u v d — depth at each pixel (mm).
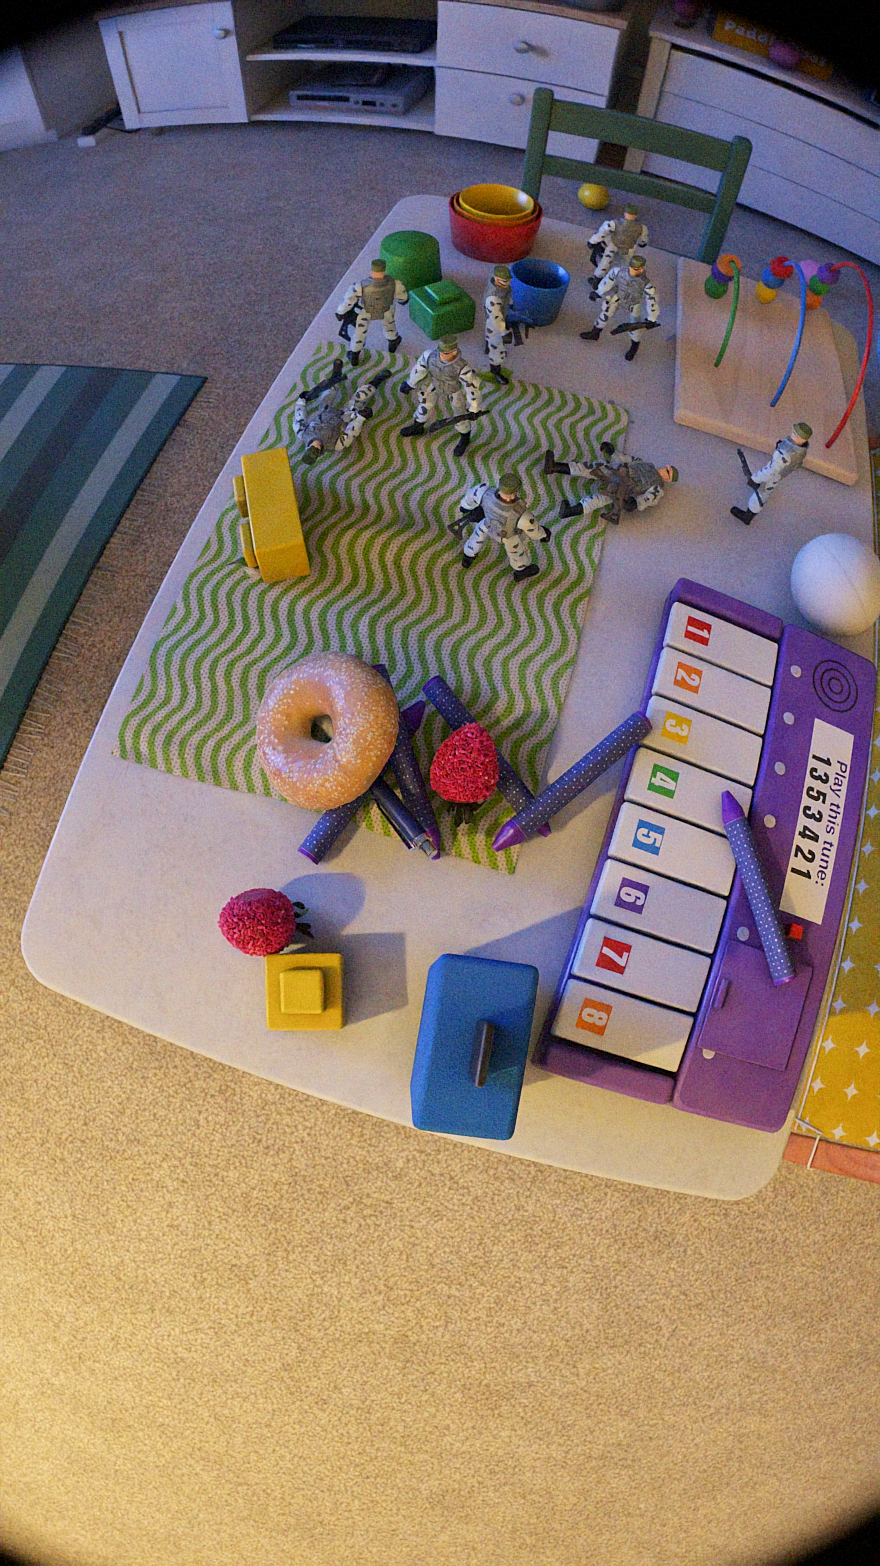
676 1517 653
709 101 962
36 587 972
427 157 1276
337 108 1225
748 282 540
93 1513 644
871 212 1048
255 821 428
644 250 566
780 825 397
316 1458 695
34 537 994
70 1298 745
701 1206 786
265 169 1265
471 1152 807
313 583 464
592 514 480
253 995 405
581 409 503
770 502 489
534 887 421
